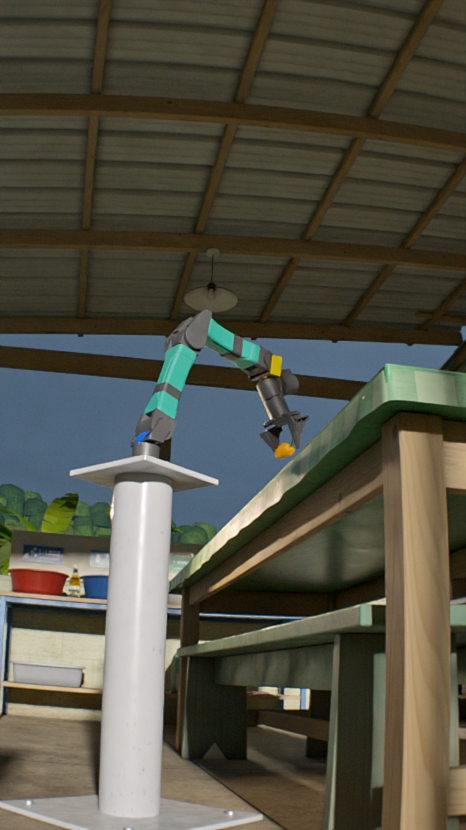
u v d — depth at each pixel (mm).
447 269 4659
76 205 4056
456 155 3764
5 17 2703
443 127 3531
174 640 4659
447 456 1074
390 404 1046
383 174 3931
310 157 3774
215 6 2733
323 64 3095
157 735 1473
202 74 3130
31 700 4359
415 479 1033
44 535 4690
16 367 5098
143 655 1502
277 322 5673
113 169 3766
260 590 3160
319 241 4481
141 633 1516
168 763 2452
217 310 4363
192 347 1831
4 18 2707
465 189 4067
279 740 3533
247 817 1435
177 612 4202
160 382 1788
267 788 1929
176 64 3091
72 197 3972
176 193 4050
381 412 1077
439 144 3430
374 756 1160
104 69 3047
